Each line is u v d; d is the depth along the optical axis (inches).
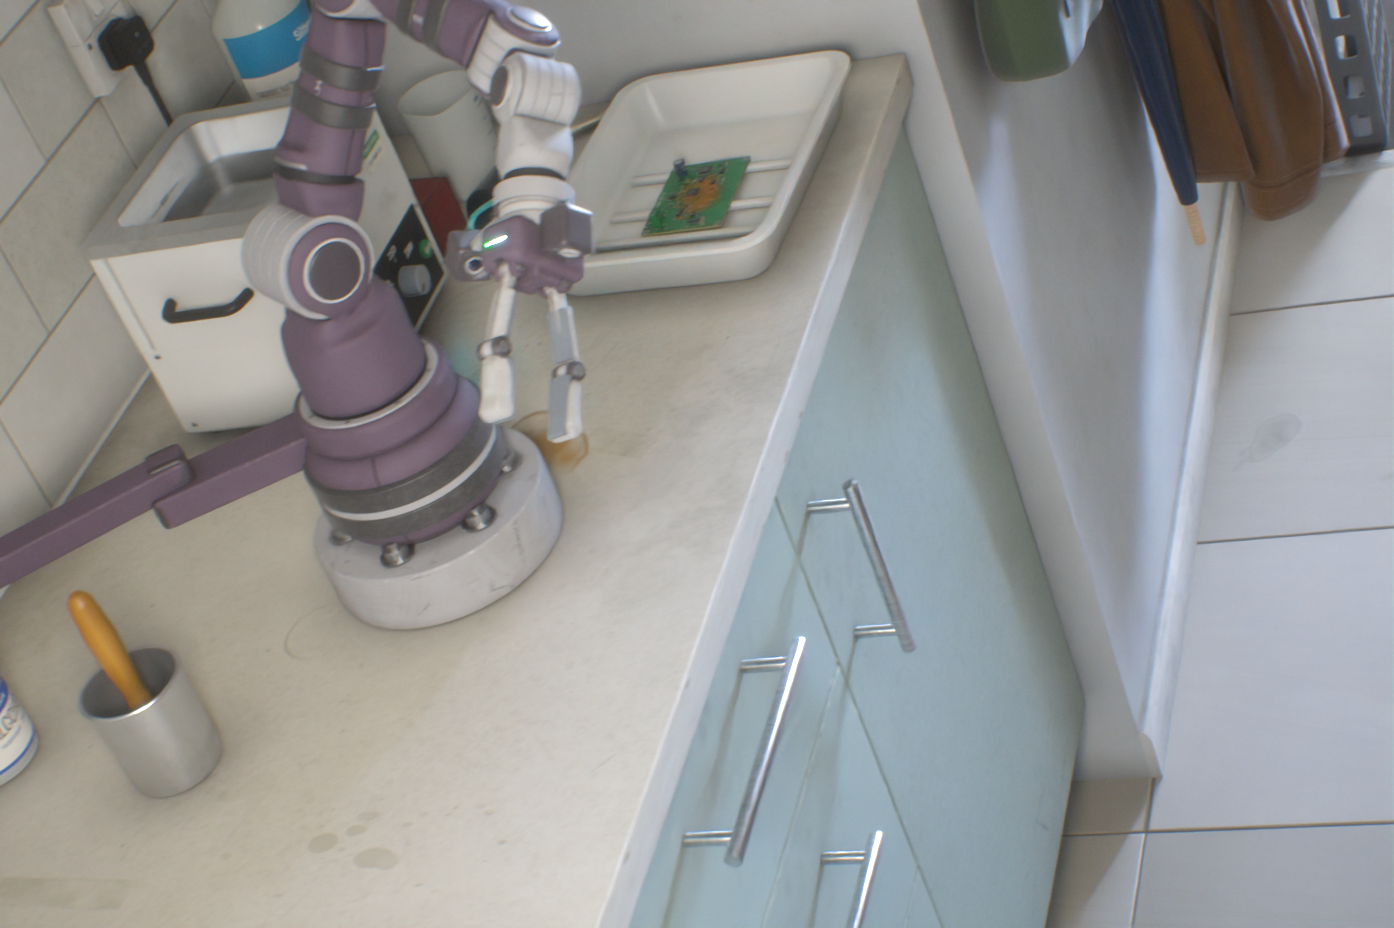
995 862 87.48
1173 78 107.38
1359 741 101.51
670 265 75.60
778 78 82.57
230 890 60.86
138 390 82.36
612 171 82.30
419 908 58.19
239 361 75.58
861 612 76.82
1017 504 94.57
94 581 73.95
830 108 78.93
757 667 67.01
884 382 81.05
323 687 66.19
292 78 85.63
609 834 58.12
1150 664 105.06
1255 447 118.35
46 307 78.49
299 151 62.07
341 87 61.29
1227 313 126.87
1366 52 131.17
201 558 73.07
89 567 74.65
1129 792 103.34
